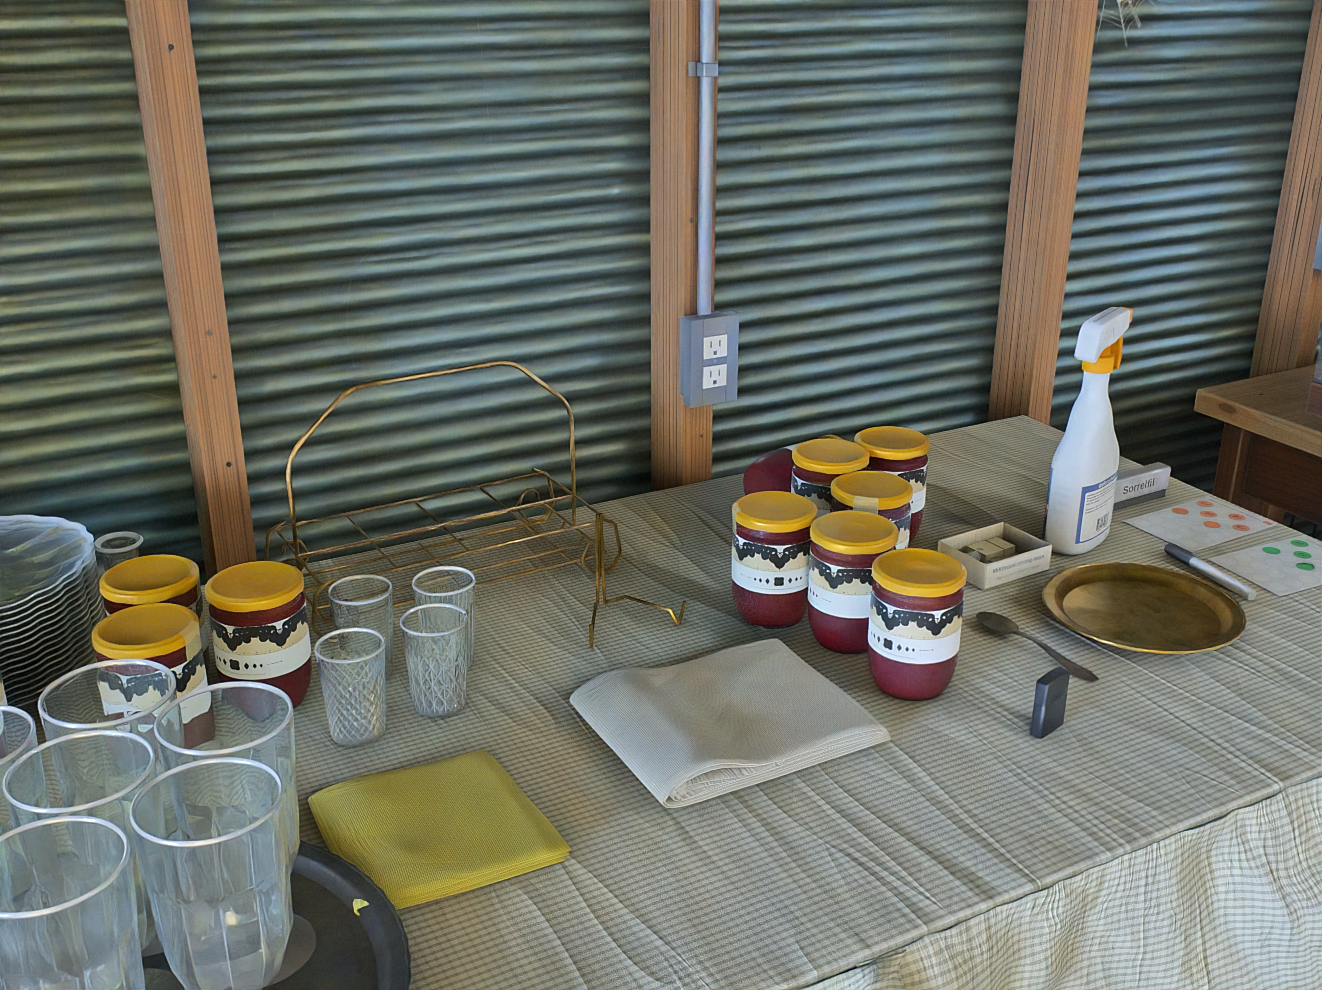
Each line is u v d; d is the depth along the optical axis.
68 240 1.467
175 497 1.622
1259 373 2.458
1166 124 2.178
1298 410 2.155
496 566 1.519
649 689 1.228
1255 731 1.229
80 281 1.487
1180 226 2.273
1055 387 2.254
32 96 1.404
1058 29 1.919
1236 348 2.439
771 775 1.162
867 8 1.844
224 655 1.219
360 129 1.573
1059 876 1.047
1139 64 2.109
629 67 1.707
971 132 1.993
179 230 1.429
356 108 1.563
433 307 1.693
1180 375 2.393
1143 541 1.605
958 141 1.989
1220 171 2.266
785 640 1.384
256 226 1.554
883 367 2.071
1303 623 1.418
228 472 1.542
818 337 1.994
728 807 1.125
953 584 1.224
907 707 1.266
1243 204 2.321
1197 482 2.521
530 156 1.687
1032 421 1.987
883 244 1.993
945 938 0.993
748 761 1.143
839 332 2.008
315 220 1.584
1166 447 2.439
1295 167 2.318
